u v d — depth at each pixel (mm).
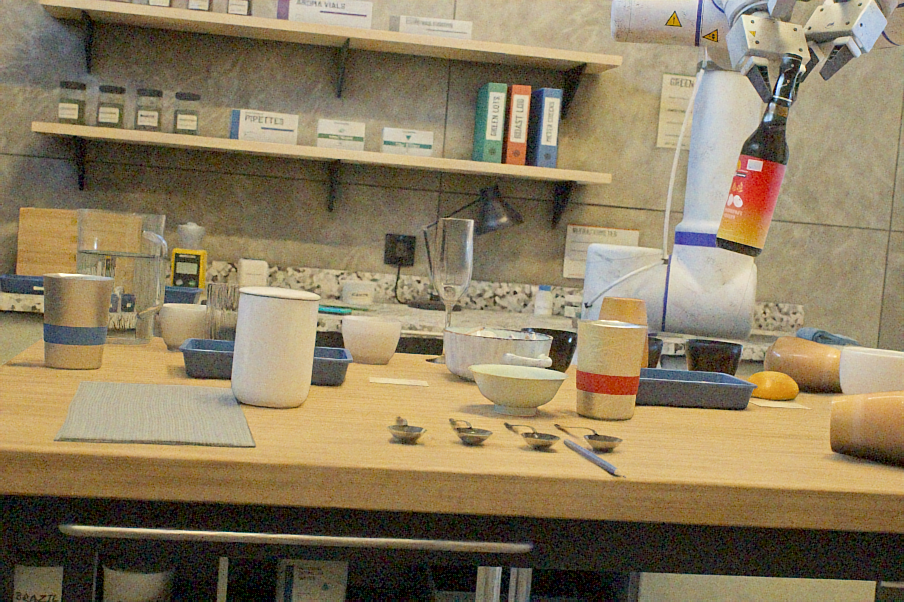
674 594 3083
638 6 1992
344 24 3251
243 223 3463
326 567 3143
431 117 3524
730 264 2504
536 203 3590
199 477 1061
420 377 1706
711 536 1197
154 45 3390
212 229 3451
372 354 1798
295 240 3489
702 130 2524
